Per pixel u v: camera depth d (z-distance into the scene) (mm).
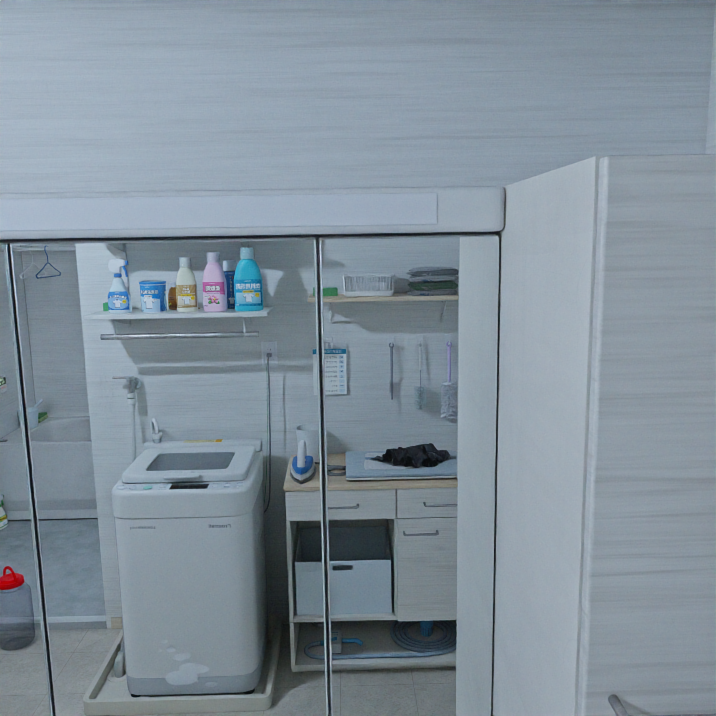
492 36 1067
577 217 647
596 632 651
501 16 1062
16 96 1067
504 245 940
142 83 1067
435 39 1066
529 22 1065
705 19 1069
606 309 601
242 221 916
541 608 794
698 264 596
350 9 1056
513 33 1067
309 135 1085
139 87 1068
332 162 1093
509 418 931
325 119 1082
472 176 1101
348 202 915
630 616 649
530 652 846
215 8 1052
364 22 1060
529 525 839
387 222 921
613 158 581
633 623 650
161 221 914
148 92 1070
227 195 912
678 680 661
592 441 624
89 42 1056
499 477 999
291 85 1072
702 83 1085
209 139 1083
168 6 1050
